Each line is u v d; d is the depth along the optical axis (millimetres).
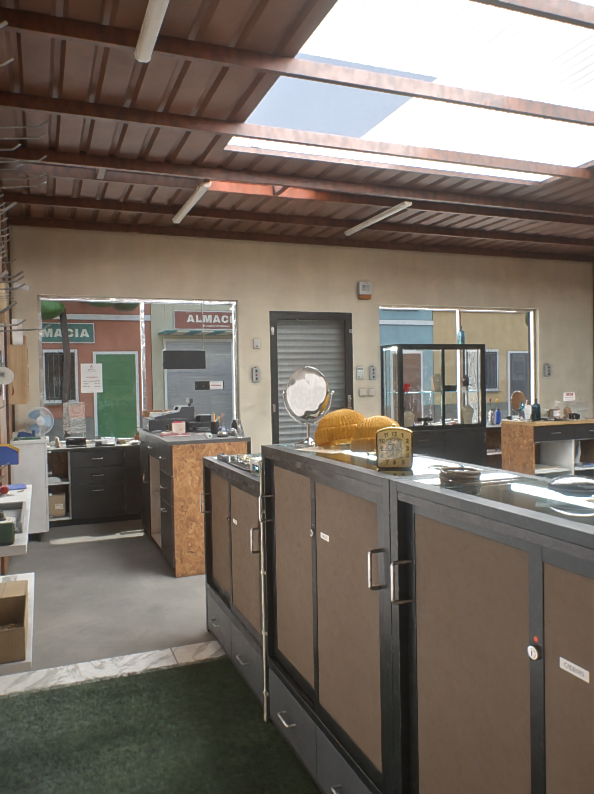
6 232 6055
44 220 6272
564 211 6122
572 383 8784
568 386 8760
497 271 8305
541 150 4827
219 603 3212
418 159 4558
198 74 3408
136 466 6358
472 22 3069
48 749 2386
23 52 3149
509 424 6557
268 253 7174
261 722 2548
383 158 4935
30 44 3076
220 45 3115
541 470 6384
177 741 2416
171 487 4445
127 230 6558
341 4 2902
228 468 2992
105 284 6546
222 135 4256
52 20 2839
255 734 2457
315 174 5098
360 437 2185
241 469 2935
